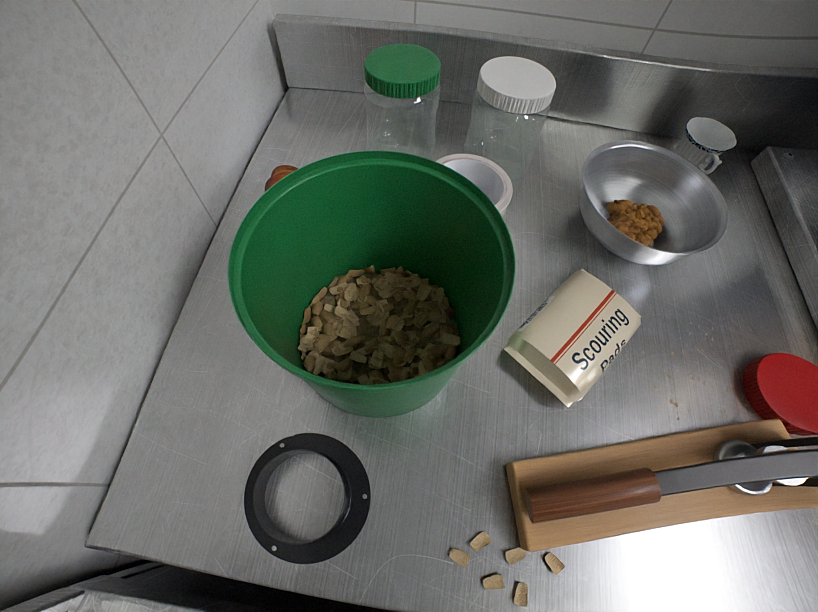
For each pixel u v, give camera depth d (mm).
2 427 235
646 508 291
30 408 251
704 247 357
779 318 400
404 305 388
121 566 360
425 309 375
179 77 346
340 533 303
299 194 289
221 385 356
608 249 401
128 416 348
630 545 301
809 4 410
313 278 371
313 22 467
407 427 344
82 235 273
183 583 339
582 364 333
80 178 263
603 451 312
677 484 267
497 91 367
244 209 450
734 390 362
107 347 313
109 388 320
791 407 337
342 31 472
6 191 219
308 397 354
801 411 335
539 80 378
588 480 276
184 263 409
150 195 338
